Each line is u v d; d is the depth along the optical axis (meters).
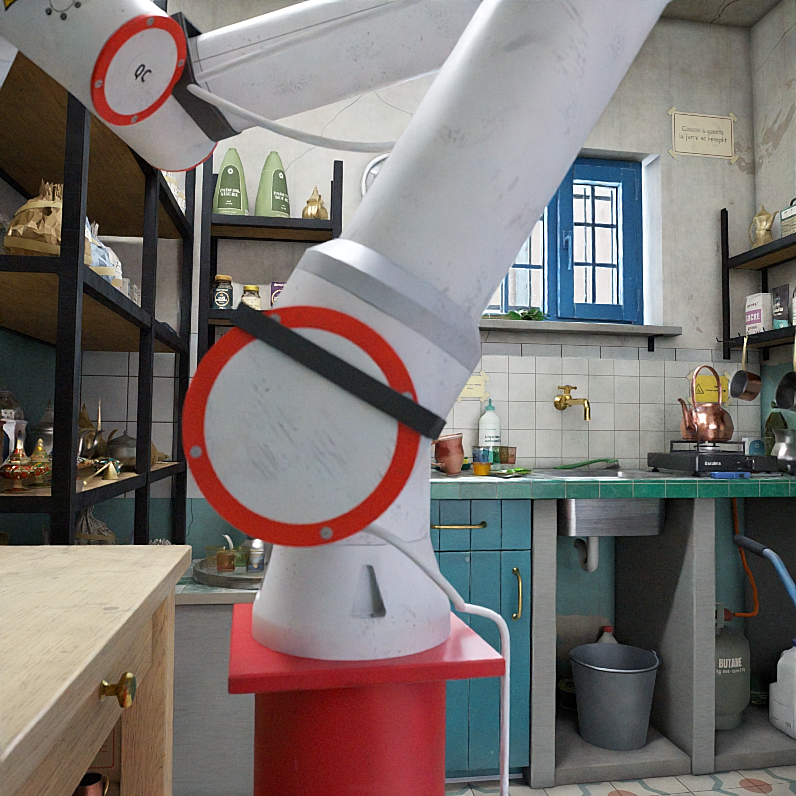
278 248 2.387
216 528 2.312
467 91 0.355
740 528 2.596
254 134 2.393
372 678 0.438
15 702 0.430
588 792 1.888
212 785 1.806
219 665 1.824
